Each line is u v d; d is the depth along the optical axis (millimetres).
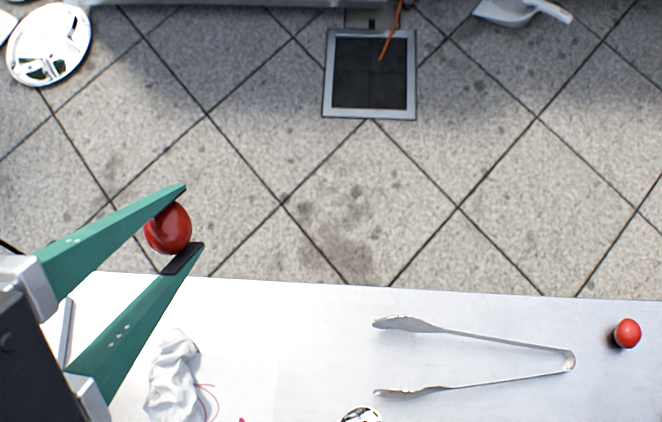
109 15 1803
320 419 547
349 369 565
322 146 1585
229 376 566
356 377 562
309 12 1775
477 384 526
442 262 1437
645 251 1429
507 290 1403
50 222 1521
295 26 1755
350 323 583
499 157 1552
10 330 183
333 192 1526
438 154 1560
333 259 1450
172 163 1578
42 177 1577
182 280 299
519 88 1635
